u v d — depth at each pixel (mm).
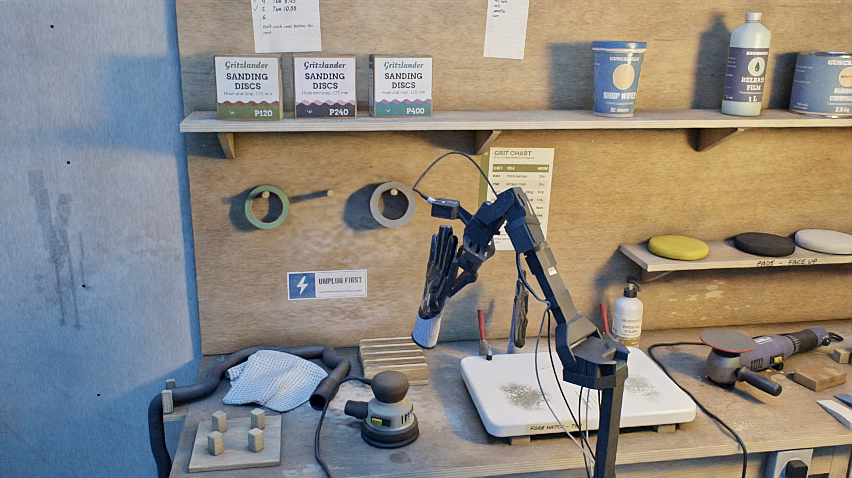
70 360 1832
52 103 1657
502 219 1300
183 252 1802
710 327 2092
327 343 1912
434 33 1733
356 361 1852
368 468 1418
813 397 1714
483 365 1716
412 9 1709
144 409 1901
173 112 1706
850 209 2058
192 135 1708
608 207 1934
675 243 1890
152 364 1871
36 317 1788
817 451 1607
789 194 2013
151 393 1892
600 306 1866
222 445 1438
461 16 1732
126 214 1754
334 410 1623
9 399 1835
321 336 1904
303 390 1695
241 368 1749
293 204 1793
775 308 2111
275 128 1538
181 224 1782
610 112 1703
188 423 1562
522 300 1810
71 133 1682
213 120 1557
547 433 1498
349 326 1909
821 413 1644
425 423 1577
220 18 1646
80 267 1771
